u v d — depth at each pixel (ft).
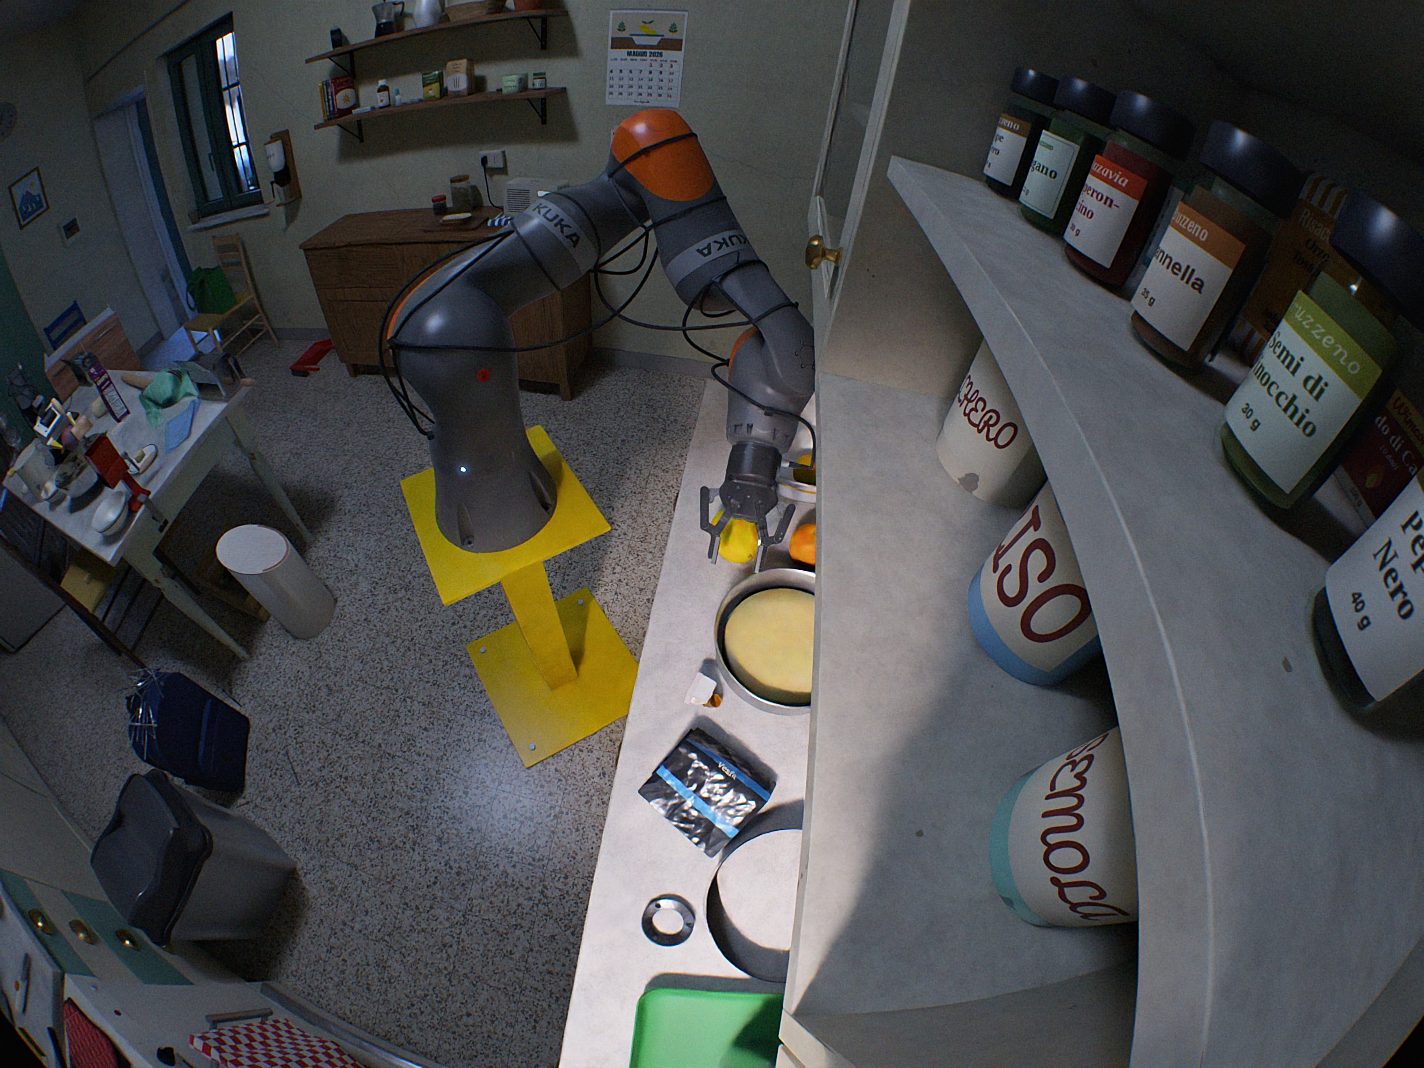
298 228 6.893
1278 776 0.169
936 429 1.492
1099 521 0.325
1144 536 0.291
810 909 0.673
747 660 2.372
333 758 4.178
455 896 3.583
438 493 2.764
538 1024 2.893
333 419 7.386
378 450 7.033
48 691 3.119
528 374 7.661
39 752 2.496
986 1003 0.512
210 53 3.952
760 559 2.368
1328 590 0.222
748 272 2.271
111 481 2.508
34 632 3.477
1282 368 0.280
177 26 3.039
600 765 4.677
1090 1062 0.205
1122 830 0.457
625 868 1.792
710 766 1.992
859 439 1.417
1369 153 0.286
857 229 1.246
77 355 3.654
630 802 1.983
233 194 6.351
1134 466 0.342
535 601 3.843
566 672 4.995
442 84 4.963
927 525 1.235
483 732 4.713
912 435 1.458
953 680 0.968
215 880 2.224
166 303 8.551
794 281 7.294
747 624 2.495
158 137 4.722
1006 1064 0.262
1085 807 0.545
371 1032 2.402
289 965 2.582
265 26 3.800
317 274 6.382
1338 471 0.435
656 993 1.430
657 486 7.113
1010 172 0.908
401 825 3.917
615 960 1.524
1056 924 0.576
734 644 2.417
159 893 1.619
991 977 0.573
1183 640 0.236
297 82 4.763
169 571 5.046
